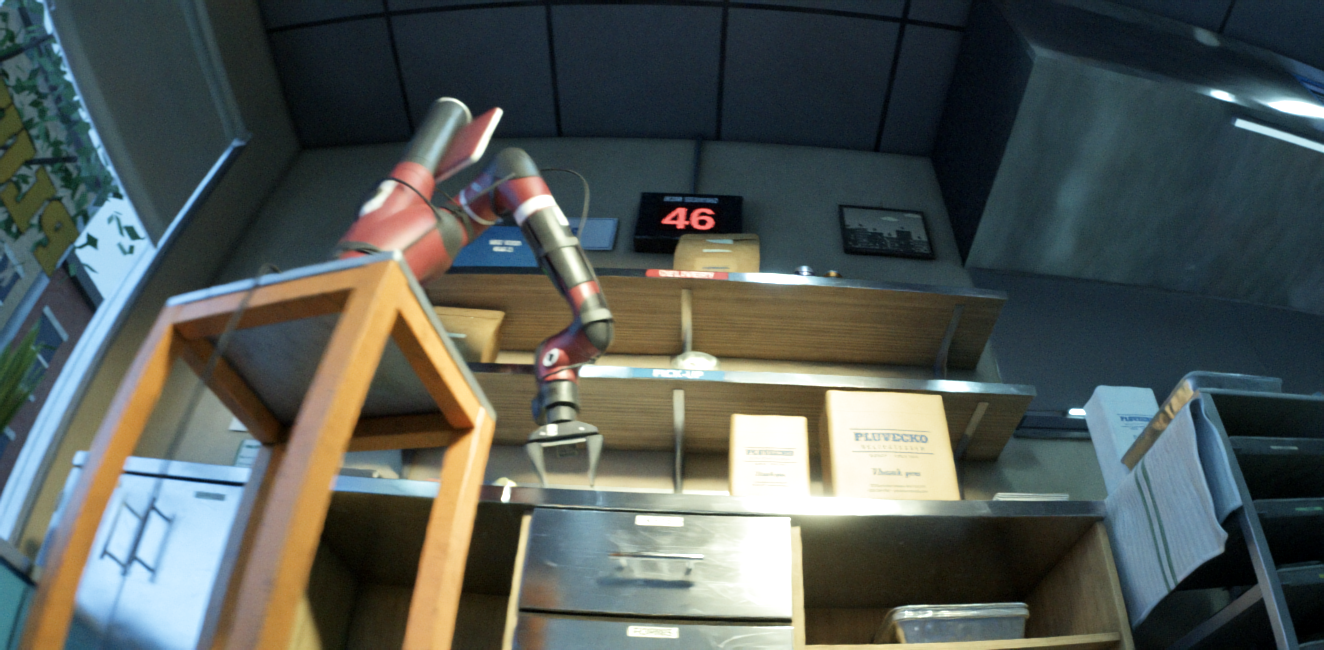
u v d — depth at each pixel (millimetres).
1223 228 2207
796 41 2363
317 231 2225
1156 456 1201
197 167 1832
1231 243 2260
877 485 1445
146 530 1064
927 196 2607
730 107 2576
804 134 2682
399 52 2254
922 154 2761
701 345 1998
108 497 604
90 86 1242
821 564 1427
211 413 1739
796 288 1837
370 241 926
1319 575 976
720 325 1937
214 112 1868
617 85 2472
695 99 2541
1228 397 1179
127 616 958
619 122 2602
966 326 1961
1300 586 980
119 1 1254
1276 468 1174
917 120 2633
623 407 1684
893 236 2413
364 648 1424
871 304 1888
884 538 1345
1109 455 1542
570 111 2546
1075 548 1409
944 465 1490
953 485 1462
